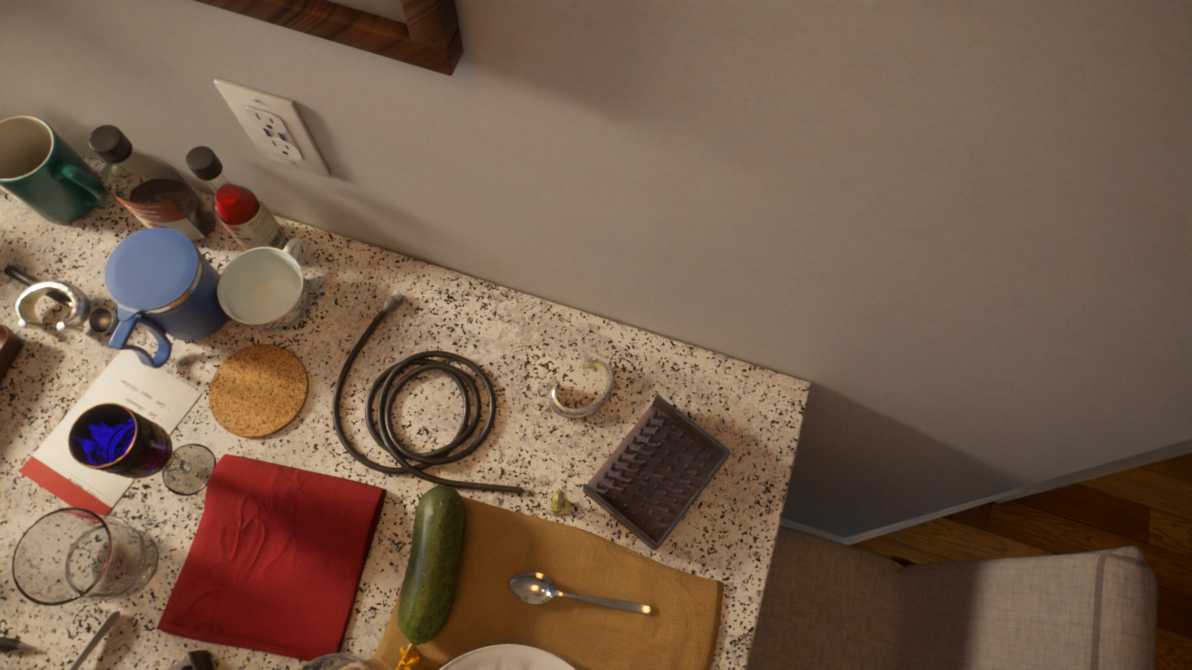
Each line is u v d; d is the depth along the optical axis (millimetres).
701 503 795
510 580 752
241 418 801
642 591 760
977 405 771
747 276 676
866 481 1136
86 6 611
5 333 817
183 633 732
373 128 644
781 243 608
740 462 812
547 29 469
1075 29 358
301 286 803
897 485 1106
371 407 812
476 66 524
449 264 870
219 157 798
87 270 858
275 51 585
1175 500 1743
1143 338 571
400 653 733
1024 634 787
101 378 815
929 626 936
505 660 722
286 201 851
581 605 755
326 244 880
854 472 1114
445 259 860
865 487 1167
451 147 633
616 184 605
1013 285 561
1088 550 1697
